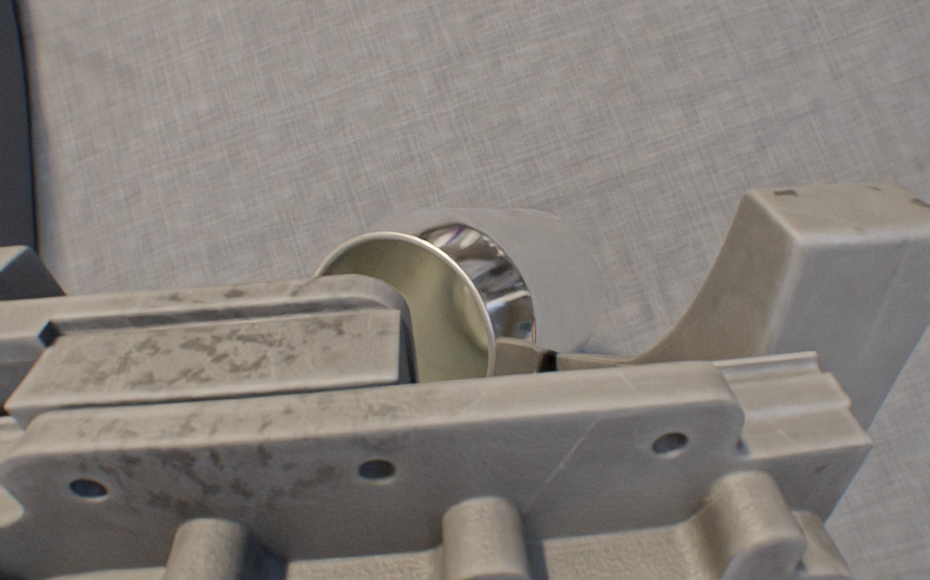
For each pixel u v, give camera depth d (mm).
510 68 327
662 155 319
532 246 165
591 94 324
